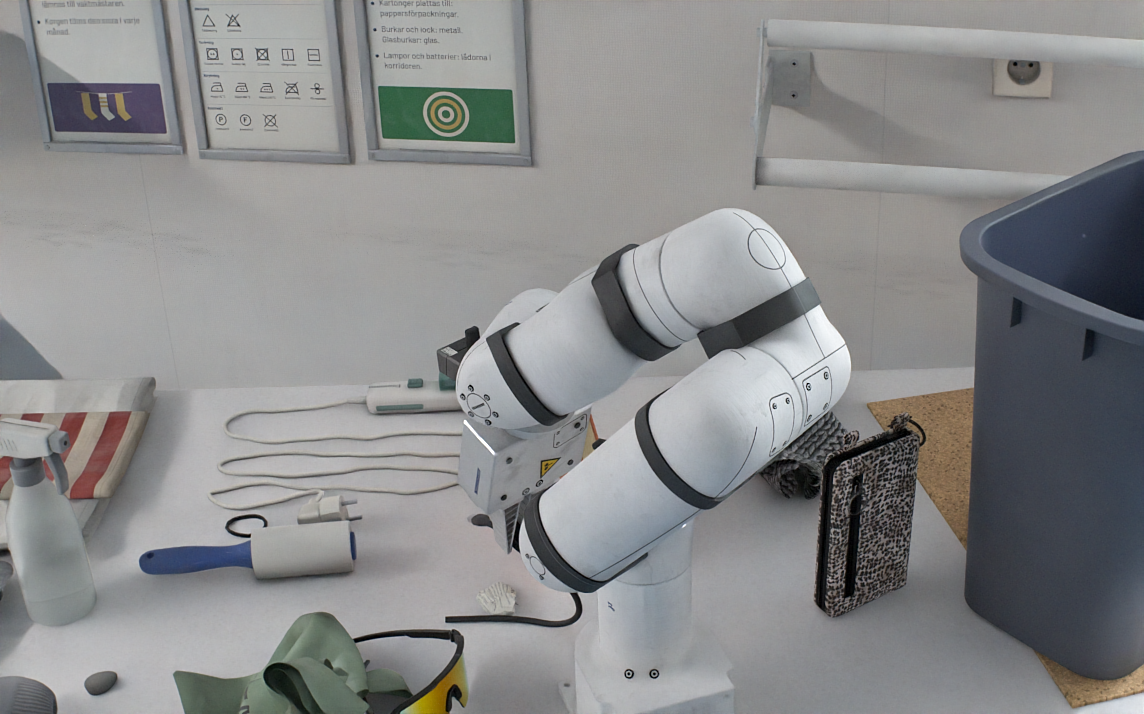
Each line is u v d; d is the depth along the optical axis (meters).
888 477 1.424
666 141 1.919
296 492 1.704
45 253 2.204
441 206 2.030
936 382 1.857
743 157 1.908
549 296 1.250
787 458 1.626
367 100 1.970
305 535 1.546
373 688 1.370
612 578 1.154
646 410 1.042
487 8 1.882
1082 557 1.314
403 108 1.971
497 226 2.027
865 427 1.775
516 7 1.868
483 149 1.976
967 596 1.472
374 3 1.910
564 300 1.150
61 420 1.795
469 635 1.478
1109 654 1.348
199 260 2.152
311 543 1.542
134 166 2.100
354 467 1.734
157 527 1.652
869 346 1.995
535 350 1.146
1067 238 1.426
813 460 1.690
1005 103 1.801
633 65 1.880
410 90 1.957
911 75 1.810
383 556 1.594
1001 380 1.318
